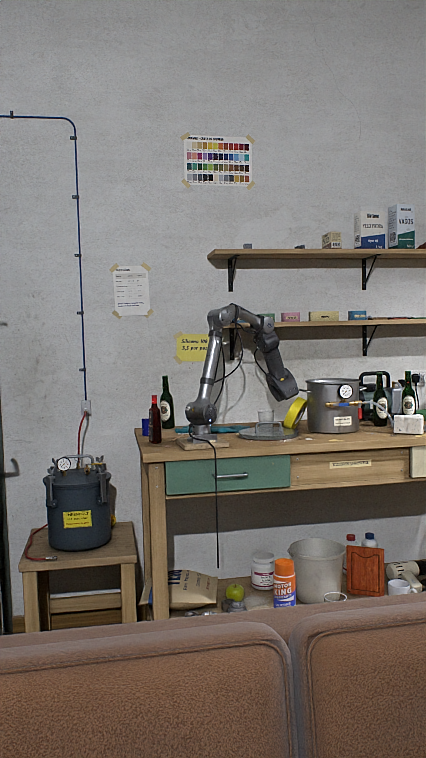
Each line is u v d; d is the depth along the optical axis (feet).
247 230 8.792
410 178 9.158
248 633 3.145
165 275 8.638
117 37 8.292
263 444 7.173
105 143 8.368
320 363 9.125
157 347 8.692
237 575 9.143
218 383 8.881
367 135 8.996
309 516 9.271
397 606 3.464
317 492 9.265
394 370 9.336
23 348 8.379
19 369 8.390
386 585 8.627
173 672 2.967
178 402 8.801
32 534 8.106
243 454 6.956
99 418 8.625
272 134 8.753
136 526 8.827
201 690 2.951
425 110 9.122
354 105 8.929
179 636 3.136
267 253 8.235
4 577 8.557
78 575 8.734
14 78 8.106
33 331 8.385
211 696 2.955
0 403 8.381
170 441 7.537
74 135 8.268
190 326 8.751
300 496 9.223
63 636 3.476
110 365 8.598
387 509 9.484
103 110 8.331
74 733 2.825
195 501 8.950
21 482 8.504
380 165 9.063
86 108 8.291
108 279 8.507
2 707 2.819
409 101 9.069
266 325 7.709
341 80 8.869
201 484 6.928
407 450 7.401
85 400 8.536
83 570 8.741
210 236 8.707
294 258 8.854
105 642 3.107
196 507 8.959
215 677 2.992
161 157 8.510
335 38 8.809
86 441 8.617
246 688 3.010
